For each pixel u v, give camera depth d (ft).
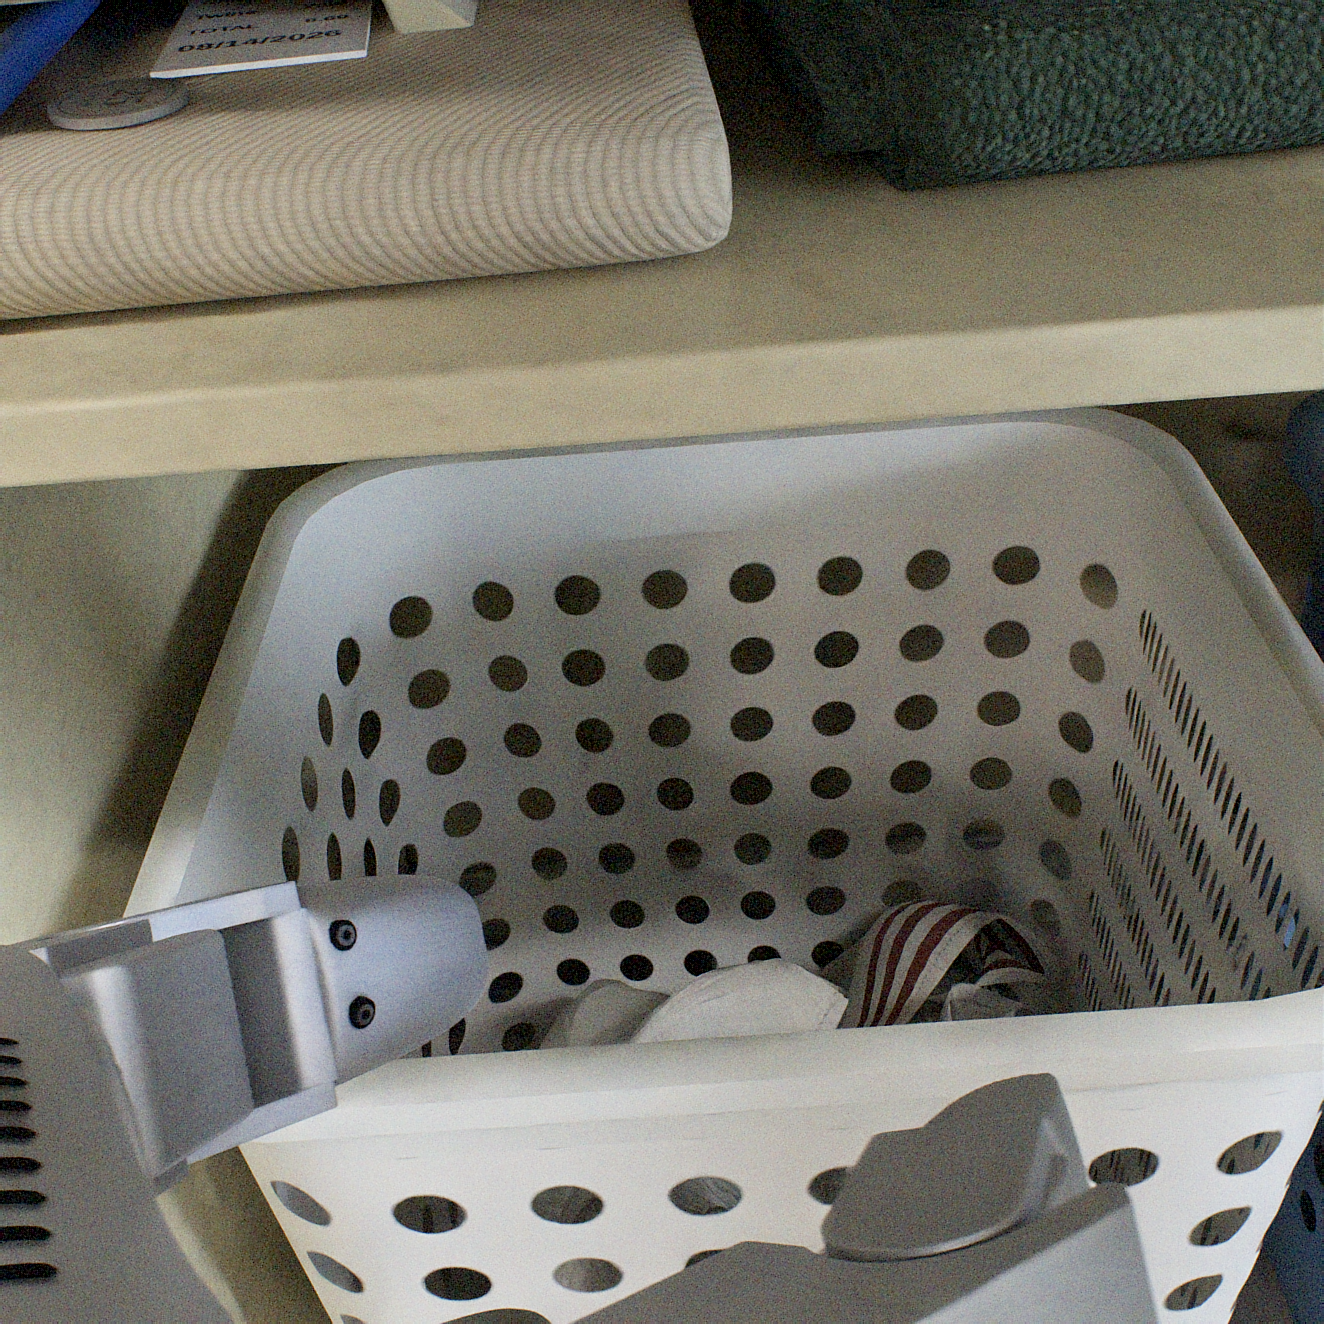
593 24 0.937
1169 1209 1.610
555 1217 2.302
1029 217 0.867
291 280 0.804
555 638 2.525
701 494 2.366
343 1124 1.375
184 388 0.759
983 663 2.579
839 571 3.078
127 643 1.864
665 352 0.756
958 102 0.838
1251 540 3.064
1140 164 0.925
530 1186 1.538
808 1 0.999
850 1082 1.362
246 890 0.561
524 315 0.803
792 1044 1.377
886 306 0.781
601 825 2.764
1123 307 0.761
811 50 0.902
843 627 2.529
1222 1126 1.511
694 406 0.768
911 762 3.401
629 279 0.833
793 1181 1.549
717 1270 0.319
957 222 0.869
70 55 0.991
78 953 0.448
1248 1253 1.747
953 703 2.627
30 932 1.547
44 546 1.646
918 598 2.500
